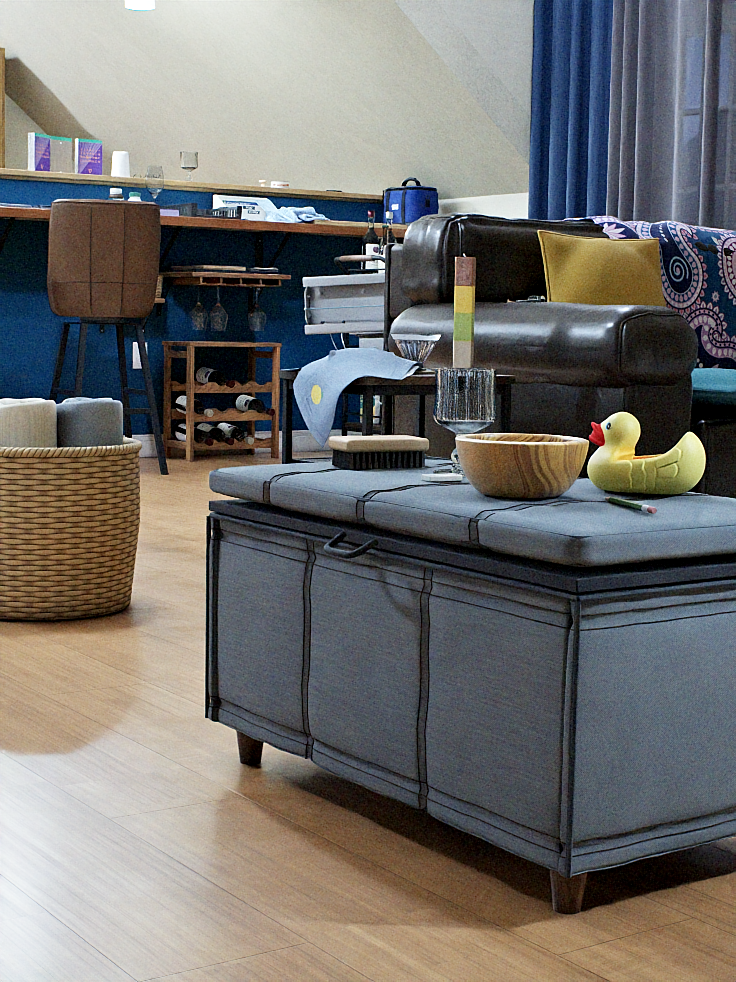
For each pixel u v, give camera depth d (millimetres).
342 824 2018
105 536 3325
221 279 6943
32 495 3244
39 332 6838
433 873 1845
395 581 1906
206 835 1964
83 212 6114
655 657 1705
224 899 1748
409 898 1763
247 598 2194
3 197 6687
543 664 1688
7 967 1551
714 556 1816
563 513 1745
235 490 2193
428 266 3997
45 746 2352
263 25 7298
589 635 1653
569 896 1719
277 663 2132
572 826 1660
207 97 8252
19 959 1571
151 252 6243
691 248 4359
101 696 2668
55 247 6165
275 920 1690
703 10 6410
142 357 6368
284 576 2109
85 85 9009
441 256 3960
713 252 4403
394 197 7576
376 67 7042
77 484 3271
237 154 8627
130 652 3021
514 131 6937
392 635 1909
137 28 8046
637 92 6354
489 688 1764
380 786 1950
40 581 3276
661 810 1740
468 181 7429
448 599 1819
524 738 1719
